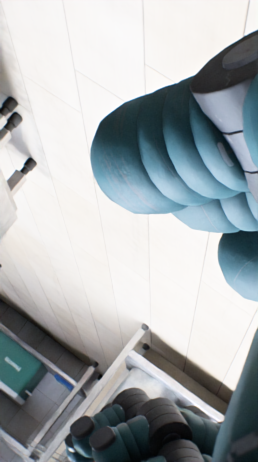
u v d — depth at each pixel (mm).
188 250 2348
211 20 1281
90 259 3285
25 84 2094
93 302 4040
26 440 6369
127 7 1421
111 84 1744
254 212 94
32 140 2462
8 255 4586
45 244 3635
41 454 6270
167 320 3283
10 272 5091
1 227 2540
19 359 6083
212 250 2209
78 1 1521
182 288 2731
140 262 2811
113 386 3951
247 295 112
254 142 64
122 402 271
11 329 6675
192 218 98
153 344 3917
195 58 1416
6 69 2093
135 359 3571
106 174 79
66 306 4723
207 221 97
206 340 3126
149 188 77
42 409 6449
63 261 3684
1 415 6440
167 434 249
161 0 1328
